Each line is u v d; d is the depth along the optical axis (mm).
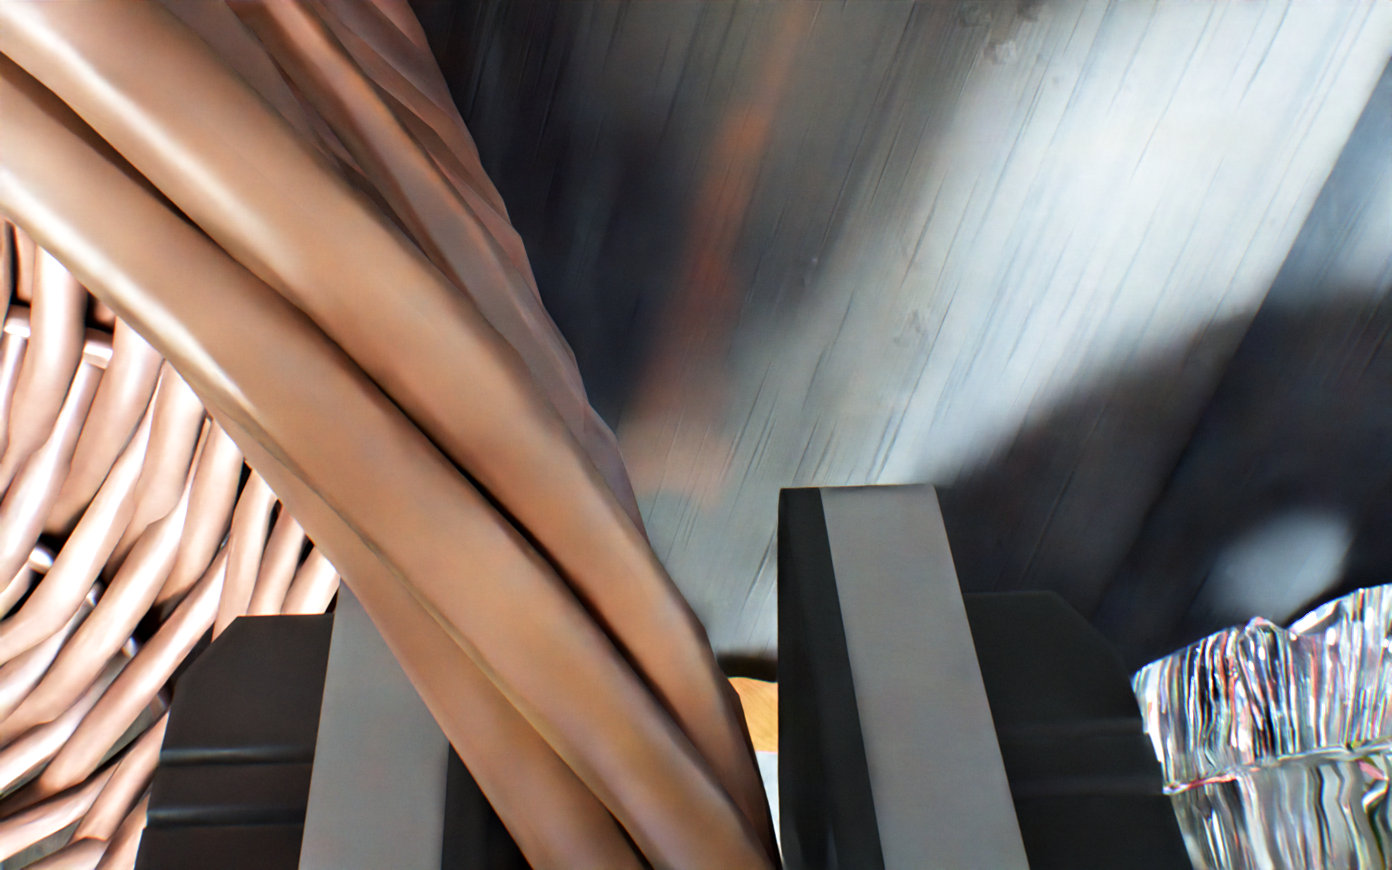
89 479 194
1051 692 113
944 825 98
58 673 204
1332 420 184
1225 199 173
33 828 209
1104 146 171
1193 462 188
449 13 170
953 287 180
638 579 86
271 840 104
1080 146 172
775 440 192
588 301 183
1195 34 165
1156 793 107
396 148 83
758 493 195
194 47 71
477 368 78
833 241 179
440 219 85
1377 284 176
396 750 103
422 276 77
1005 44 167
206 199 73
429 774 101
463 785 101
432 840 98
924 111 171
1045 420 188
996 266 179
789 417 190
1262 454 187
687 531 198
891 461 192
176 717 112
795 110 171
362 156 84
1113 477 191
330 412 76
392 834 98
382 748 103
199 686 114
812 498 120
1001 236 177
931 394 187
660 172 175
